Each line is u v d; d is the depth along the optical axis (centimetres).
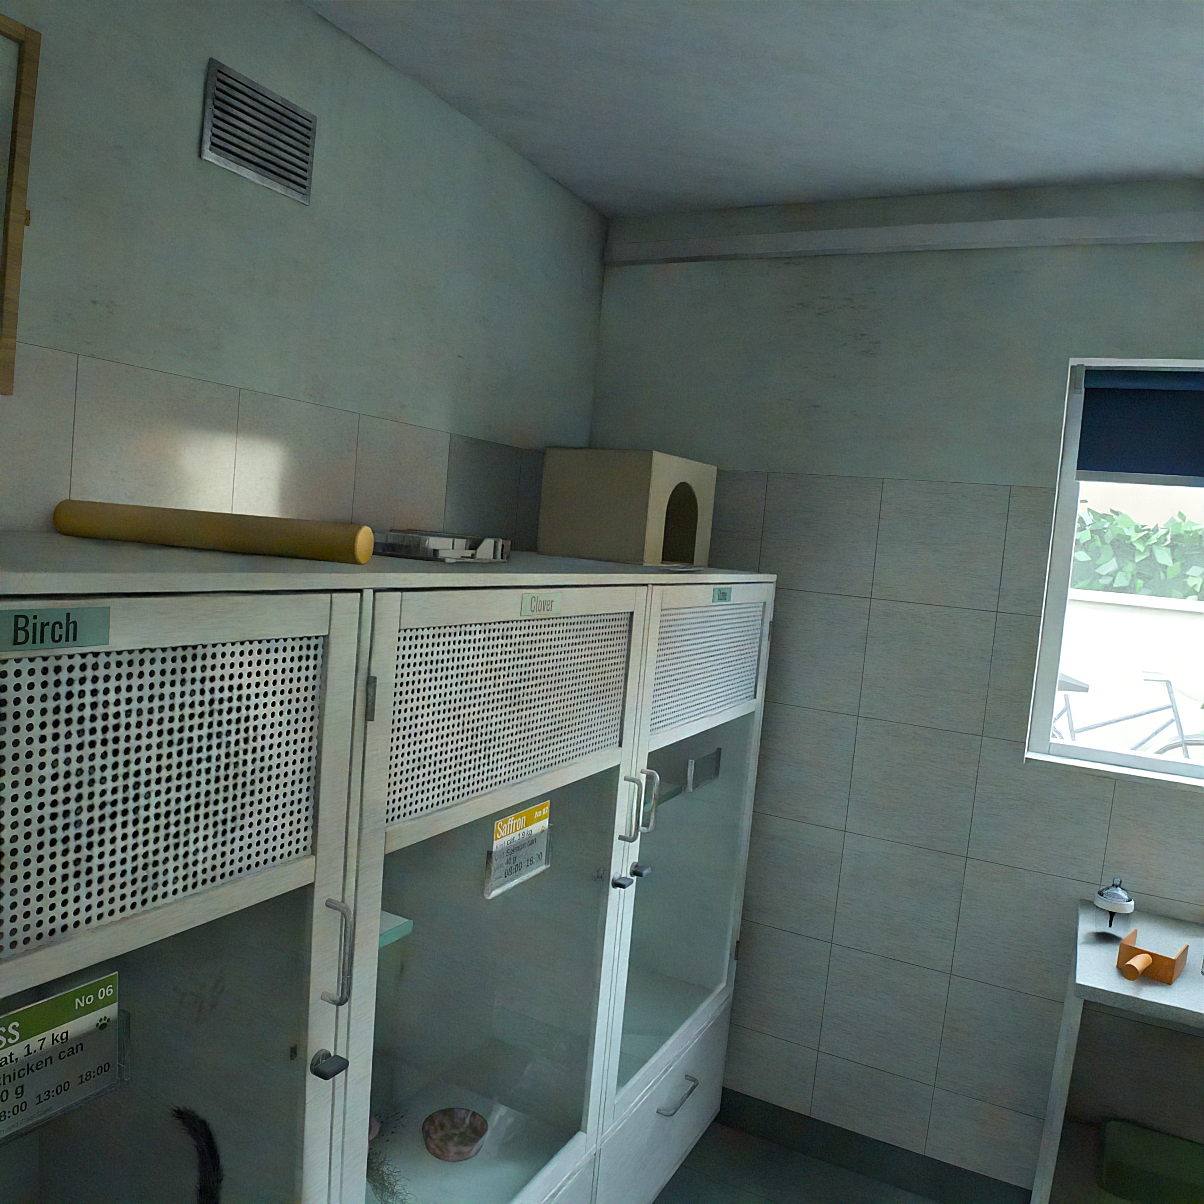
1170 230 196.4
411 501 203.5
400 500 200.2
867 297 232.4
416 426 202.1
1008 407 217.8
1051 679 222.1
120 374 139.6
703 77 177.6
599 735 173.5
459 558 143.2
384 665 107.3
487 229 216.1
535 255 234.8
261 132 155.7
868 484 233.5
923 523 227.6
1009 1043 220.3
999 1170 221.6
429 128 194.3
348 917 101.1
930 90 173.5
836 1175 236.4
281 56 158.3
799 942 244.4
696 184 233.6
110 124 132.7
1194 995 164.6
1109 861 209.7
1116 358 206.7
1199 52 148.8
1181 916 202.9
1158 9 138.6
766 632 232.5
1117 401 212.0
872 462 232.9
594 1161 176.2
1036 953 217.3
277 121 158.4
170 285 145.3
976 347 220.7
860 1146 237.0
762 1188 229.5
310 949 101.5
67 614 72.5
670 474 218.7
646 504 211.8
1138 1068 207.1
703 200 244.4
